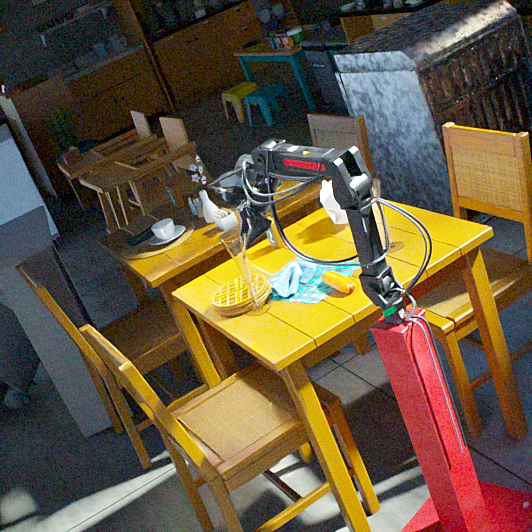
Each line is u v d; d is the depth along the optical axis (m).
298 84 8.407
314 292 2.388
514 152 2.585
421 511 2.506
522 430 2.630
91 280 5.493
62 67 9.324
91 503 3.212
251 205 2.127
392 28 4.211
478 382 2.676
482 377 2.679
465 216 2.987
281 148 2.033
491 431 2.730
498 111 3.983
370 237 1.987
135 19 9.000
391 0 5.470
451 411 2.200
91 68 8.944
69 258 6.093
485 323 2.461
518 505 2.370
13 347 4.175
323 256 2.589
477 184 2.827
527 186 2.590
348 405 3.178
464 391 2.649
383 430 2.959
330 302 2.302
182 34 9.291
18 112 7.220
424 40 3.745
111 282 5.319
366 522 2.424
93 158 5.098
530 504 2.354
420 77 3.713
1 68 9.111
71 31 9.343
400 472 2.724
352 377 3.339
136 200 4.686
